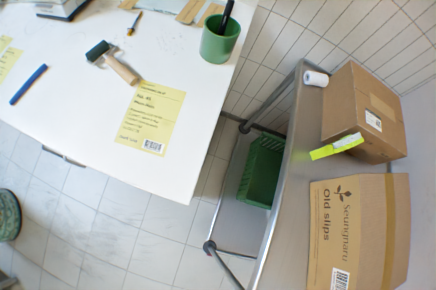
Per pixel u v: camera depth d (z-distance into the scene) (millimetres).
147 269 1012
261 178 1142
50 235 922
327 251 358
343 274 293
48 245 898
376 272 264
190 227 1137
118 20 424
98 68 377
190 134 377
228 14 348
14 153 988
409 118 553
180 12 442
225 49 384
